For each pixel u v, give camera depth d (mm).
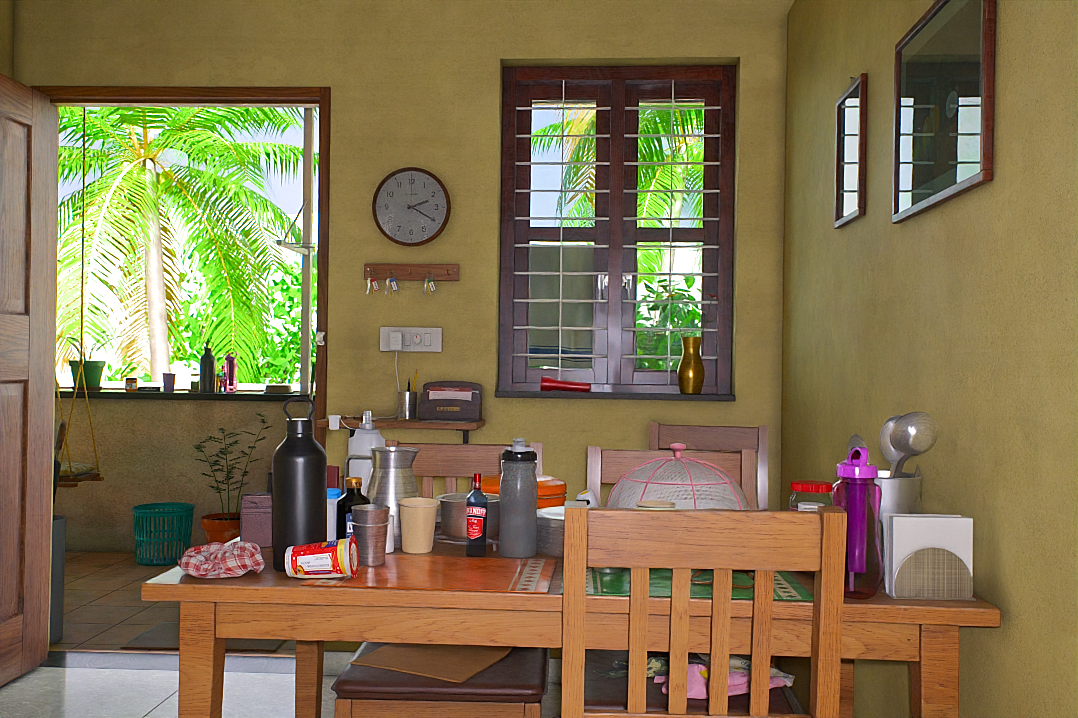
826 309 2877
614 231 3709
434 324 3655
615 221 3709
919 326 2040
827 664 1492
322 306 3678
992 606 1594
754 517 1483
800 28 3333
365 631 1692
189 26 3721
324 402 3675
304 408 5850
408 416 3577
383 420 3480
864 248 2473
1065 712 1397
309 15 3692
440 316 3653
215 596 1657
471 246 3648
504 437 3635
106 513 5922
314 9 3691
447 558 1888
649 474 2345
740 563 1483
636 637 1505
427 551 1956
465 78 3653
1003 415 1613
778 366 3573
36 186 3659
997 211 1650
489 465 2598
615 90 3713
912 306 2087
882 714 2275
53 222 3828
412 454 2022
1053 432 1438
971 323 1756
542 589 1643
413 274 3647
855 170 2545
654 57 3610
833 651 1489
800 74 3318
